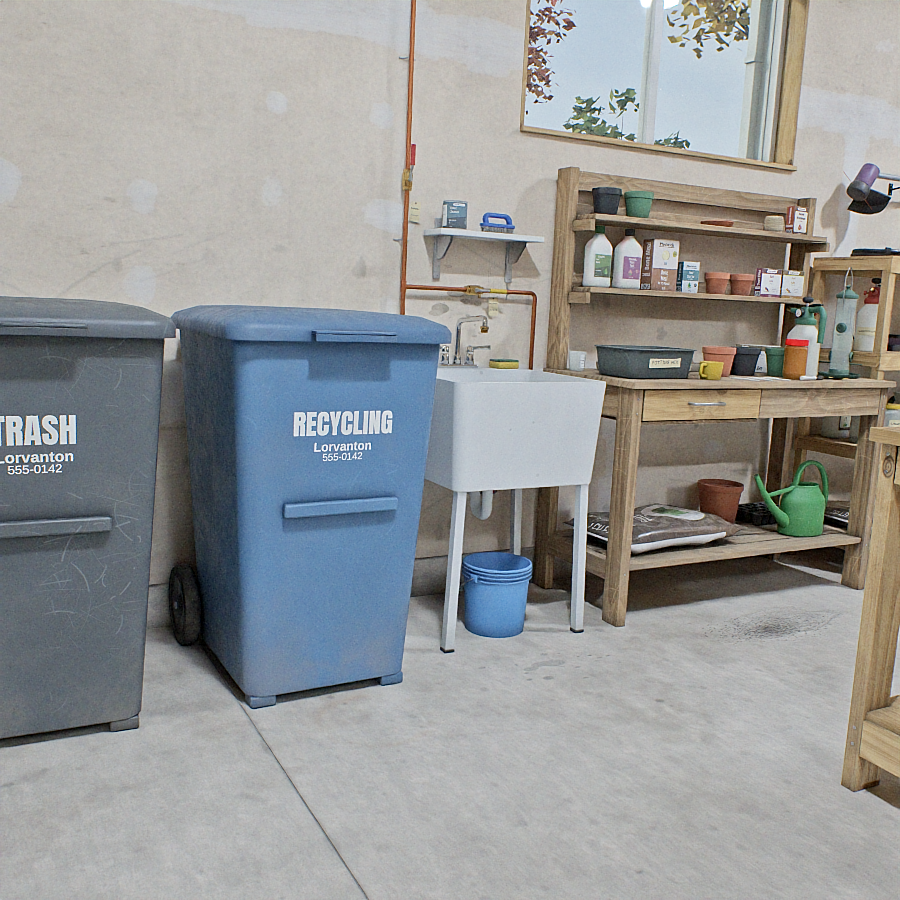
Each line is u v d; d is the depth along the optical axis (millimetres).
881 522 2076
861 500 3752
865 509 3737
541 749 2310
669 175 3713
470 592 3077
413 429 2504
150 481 2208
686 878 1811
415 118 3175
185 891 1705
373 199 3153
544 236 3490
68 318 2023
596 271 3406
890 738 2076
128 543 2206
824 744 2406
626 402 3117
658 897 1749
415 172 3207
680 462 3989
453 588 2884
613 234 3634
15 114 2619
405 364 2449
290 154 2997
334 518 2447
